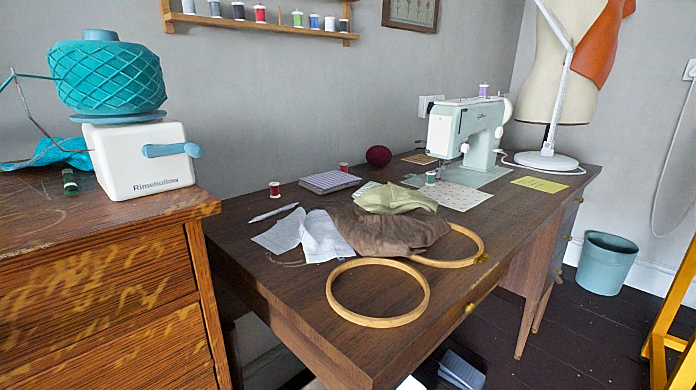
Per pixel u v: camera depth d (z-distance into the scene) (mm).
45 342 307
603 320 1470
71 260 304
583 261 1676
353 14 952
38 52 526
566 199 814
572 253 1870
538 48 1382
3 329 283
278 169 915
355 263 524
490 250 576
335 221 640
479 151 1017
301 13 782
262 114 834
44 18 520
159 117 370
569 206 1035
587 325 1440
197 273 397
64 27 539
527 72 1814
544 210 747
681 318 1485
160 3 612
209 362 446
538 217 710
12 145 534
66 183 402
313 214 670
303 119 929
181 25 656
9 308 282
